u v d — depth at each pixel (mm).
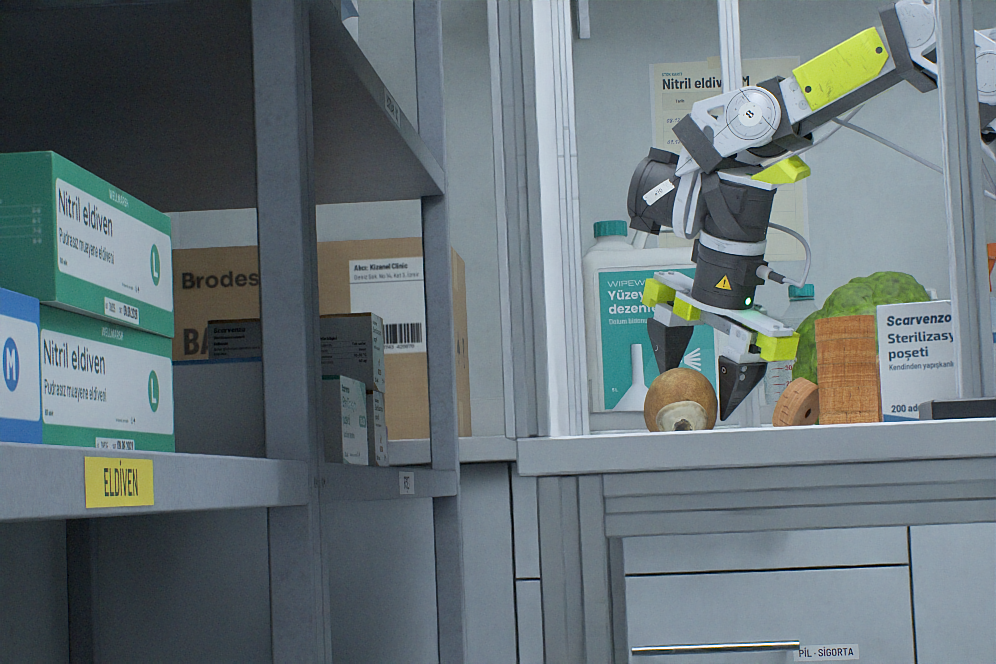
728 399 1771
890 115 3018
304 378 1338
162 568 2470
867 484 1184
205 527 2470
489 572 2440
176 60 1580
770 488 1187
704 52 3045
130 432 1062
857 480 1184
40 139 1893
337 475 1458
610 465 1185
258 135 1351
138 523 2476
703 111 1751
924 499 1189
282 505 1246
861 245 3008
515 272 1197
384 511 2455
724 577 2419
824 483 1185
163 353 1135
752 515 1187
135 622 2468
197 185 2207
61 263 934
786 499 1194
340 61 1608
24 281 925
